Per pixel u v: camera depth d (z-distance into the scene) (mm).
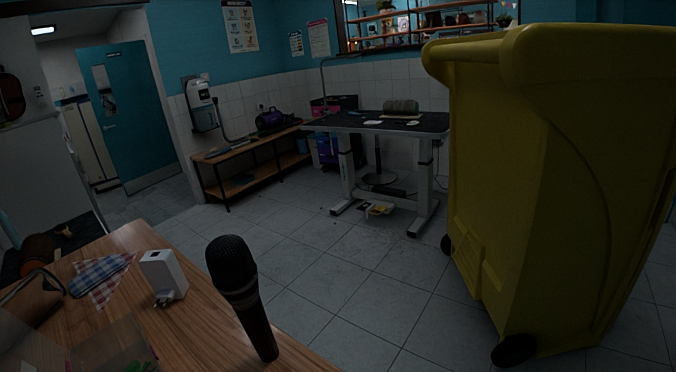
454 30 9066
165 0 2241
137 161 3575
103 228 1056
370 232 2112
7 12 1326
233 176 3184
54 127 1155
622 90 548
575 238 758
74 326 399
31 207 1111
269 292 1659
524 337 942
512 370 996
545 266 806
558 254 785
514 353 967
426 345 1198
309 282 1703
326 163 3235
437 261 1711
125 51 3180
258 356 345
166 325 403
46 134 1129
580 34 493
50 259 743
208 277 507
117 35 4029
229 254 257
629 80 536
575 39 499
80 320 413
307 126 2112
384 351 1206
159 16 2237
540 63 528
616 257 768
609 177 648
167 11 2283
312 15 3001
